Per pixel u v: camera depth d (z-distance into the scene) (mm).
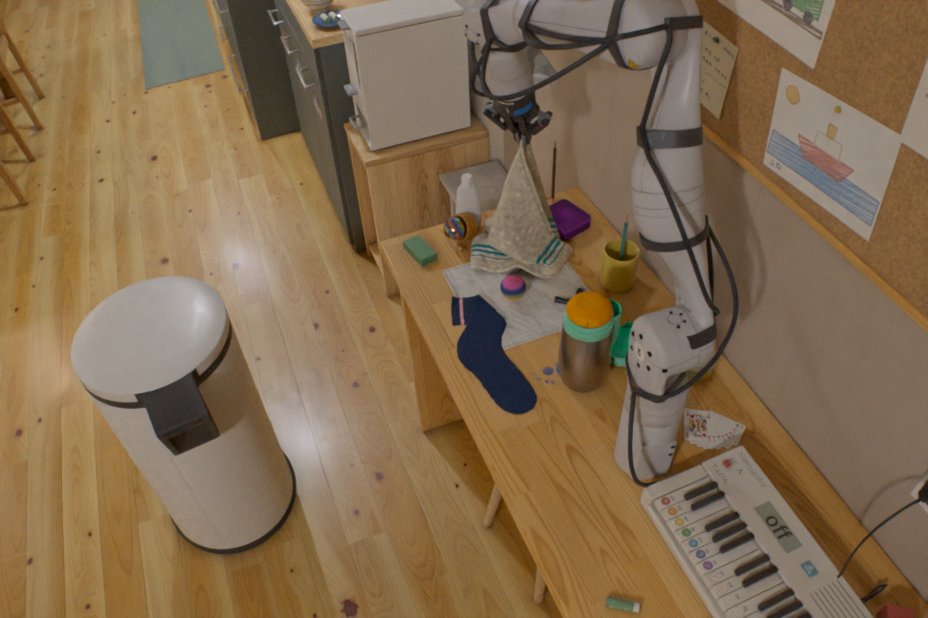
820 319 1069
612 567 1073
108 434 2169
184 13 4472
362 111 2125
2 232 2932
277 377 2307
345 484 2022
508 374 1343
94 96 3749
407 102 2104
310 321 2476
